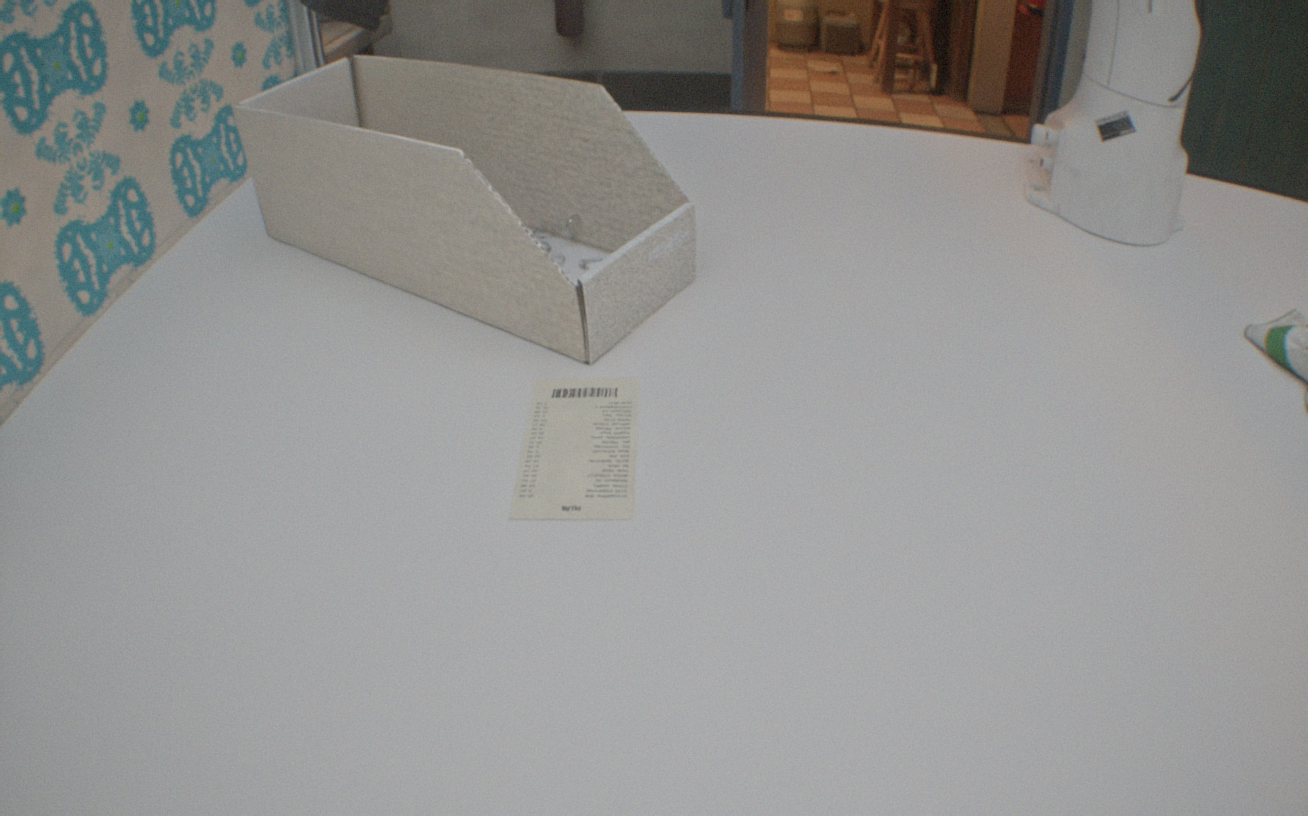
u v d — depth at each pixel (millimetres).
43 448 490
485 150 676
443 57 2239
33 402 534
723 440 485
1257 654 339
